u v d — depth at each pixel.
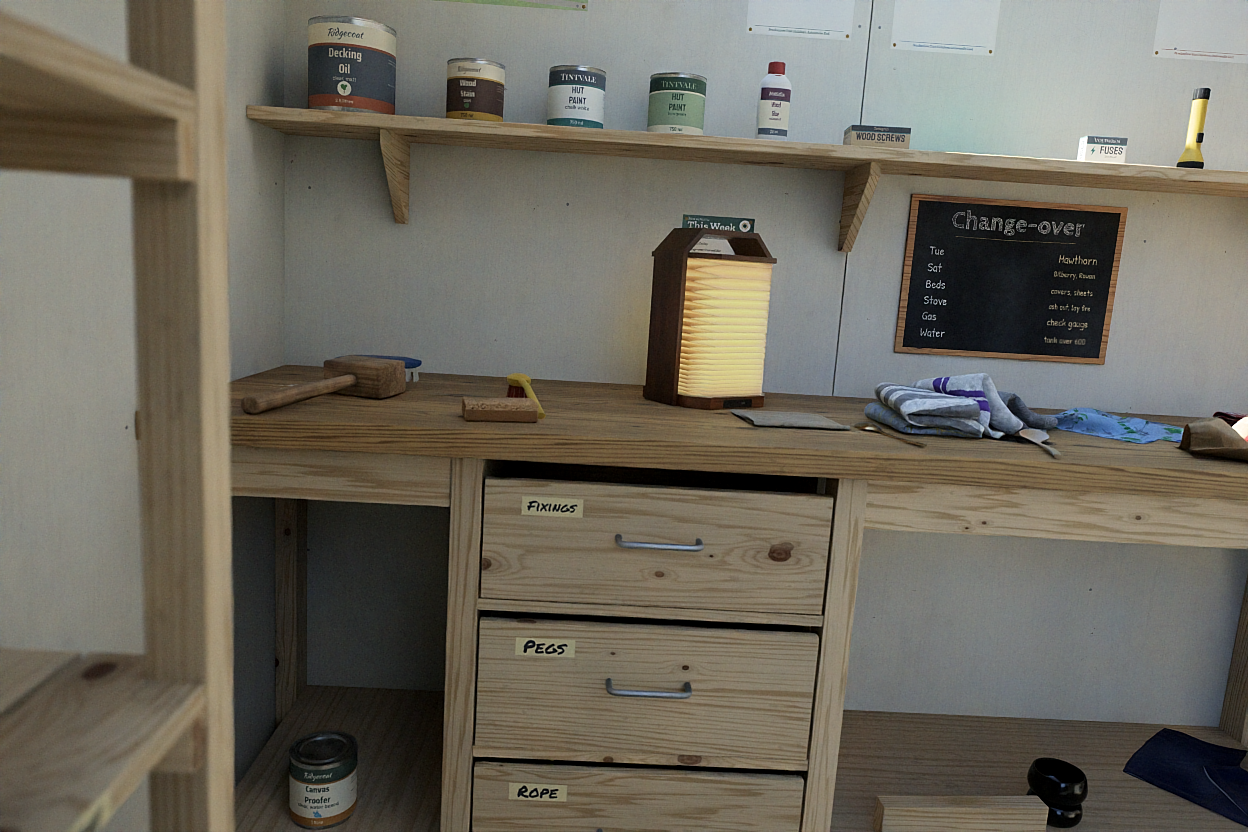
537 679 1.344
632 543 1.270
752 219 1.804
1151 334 1.863
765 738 1.368
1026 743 1.886
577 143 1.625
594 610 1.332
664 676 1.348
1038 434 1.441
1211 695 2.004
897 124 1.780
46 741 0.486
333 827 1.470
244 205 1.578
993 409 1.467
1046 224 1.811
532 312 1.826
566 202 1.791
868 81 1.765
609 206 1.794
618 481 1.814
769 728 1.366
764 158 1.671
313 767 1.441
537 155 1.774
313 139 1.760
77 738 0.491
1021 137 1.790
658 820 1.388
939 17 1.747
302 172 1.770
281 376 1.650
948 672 1.980
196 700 0.549
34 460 1.016
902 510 1.316
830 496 1.312
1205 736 1.965
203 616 0.553
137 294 0.519
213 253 0.533
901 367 1.863
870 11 1.743
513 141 1.651
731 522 1.309
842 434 1.395
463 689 1.343
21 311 0.978
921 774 1.740
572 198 1.790
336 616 1.926
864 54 1.756
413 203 1.785
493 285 1.815
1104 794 1.710
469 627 1.326
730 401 1.582
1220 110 1.790
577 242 1.805
